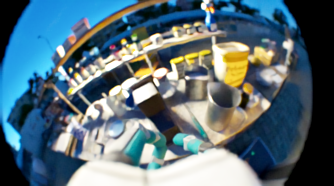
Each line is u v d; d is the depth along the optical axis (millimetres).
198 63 587
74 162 1076
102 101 849
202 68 455
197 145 81
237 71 337
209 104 282
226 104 331
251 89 224
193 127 374
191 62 584
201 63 614
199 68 472
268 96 267
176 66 595
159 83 679
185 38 442
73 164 1032
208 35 418
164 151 107
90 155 401
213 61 660
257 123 671
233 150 658
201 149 69
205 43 3360
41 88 499
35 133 1394
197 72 499
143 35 2746
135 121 508
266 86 310
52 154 1316
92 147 449
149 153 349
